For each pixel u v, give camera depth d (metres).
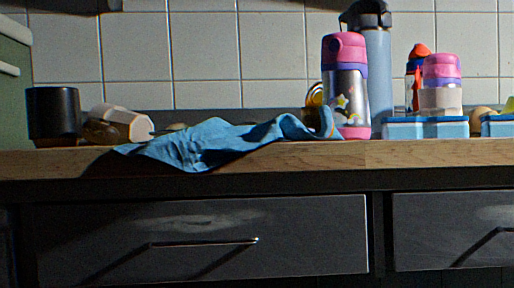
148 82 1.877
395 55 1.970
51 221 1.186
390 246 1.428
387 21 1.505
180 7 1.867
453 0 1.976
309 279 2.006
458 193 1.290
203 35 1.885
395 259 1.286
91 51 1.845
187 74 1.890
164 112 1.870
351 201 1.261
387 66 1.520
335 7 1.929
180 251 1.225
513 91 2.033
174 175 1.193
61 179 1.166
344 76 1.271
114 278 1.213
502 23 2.005
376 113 1.514
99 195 1.196
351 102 1.276
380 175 1.267
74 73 1.845
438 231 1.292
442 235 1.294
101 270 1.208
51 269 1.195
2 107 1.501
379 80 1.510
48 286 1.198
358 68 1.276
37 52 1.825
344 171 1.240
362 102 1.288
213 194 1.226
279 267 1.255
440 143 1.257
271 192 1.241
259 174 1.234
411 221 1.282
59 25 1.826
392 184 1.272
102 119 1.295
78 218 1.192
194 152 1.140
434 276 2.062
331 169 1.232
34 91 1.283
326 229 1.260
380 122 1.392
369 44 1.497
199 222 1.225
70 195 1.189
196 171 1.163
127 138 1.395
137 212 1.206
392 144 1.244
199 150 1.141
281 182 1.241
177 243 1.186
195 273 1.234
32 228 1.204
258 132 1.221
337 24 1.936
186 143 1.143
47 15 1.818
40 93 1.282
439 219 1.290
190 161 1.143
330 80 1.276
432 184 1.283
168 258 1.224
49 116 1.288
